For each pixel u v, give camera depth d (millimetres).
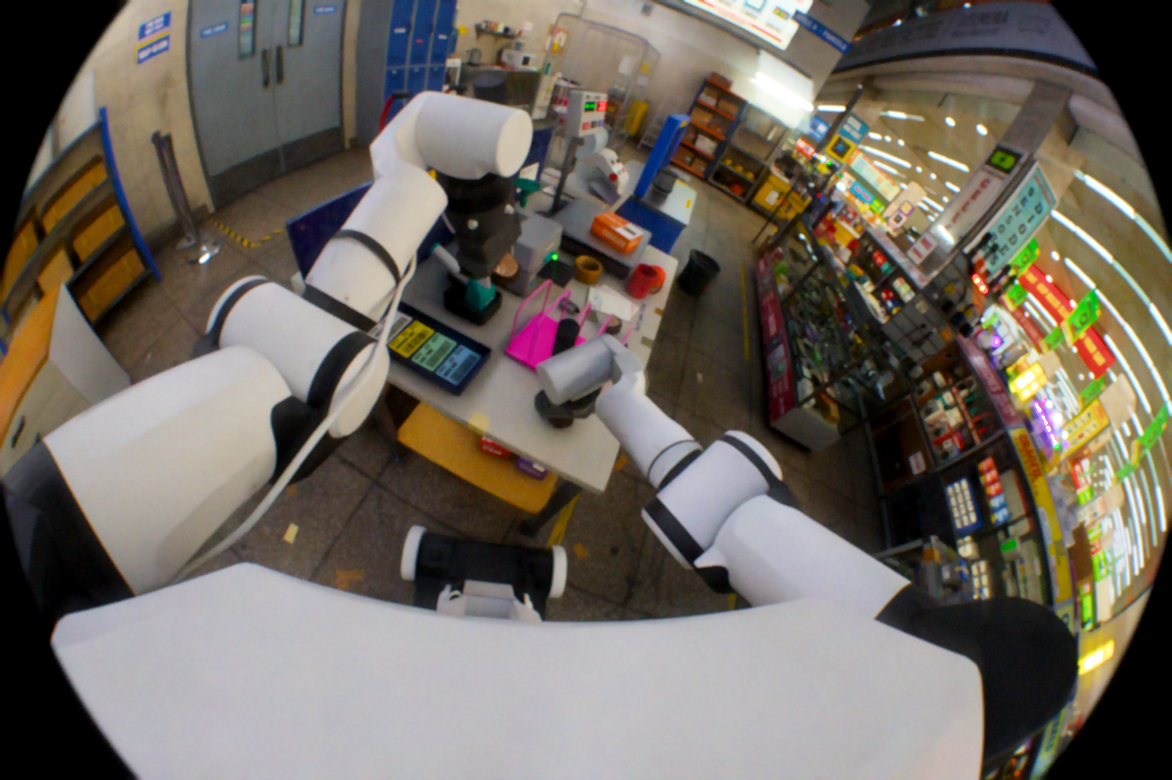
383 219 210
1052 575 523
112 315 779
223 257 1390
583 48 5003
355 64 1951
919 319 1281
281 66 1289
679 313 2584
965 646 64
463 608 411
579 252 1094
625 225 1092
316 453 170
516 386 730
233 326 143
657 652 57
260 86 1270
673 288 2787
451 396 660
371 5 1481
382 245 214
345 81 1999
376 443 1255
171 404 80
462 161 259
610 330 901
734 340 2656
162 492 63
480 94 245
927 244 2702
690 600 1311
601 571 1280
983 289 956
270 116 1550
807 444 2084
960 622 77
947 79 2415
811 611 74
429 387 653
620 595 1242
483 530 1223
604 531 1389
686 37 4320
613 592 1241
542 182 2408
